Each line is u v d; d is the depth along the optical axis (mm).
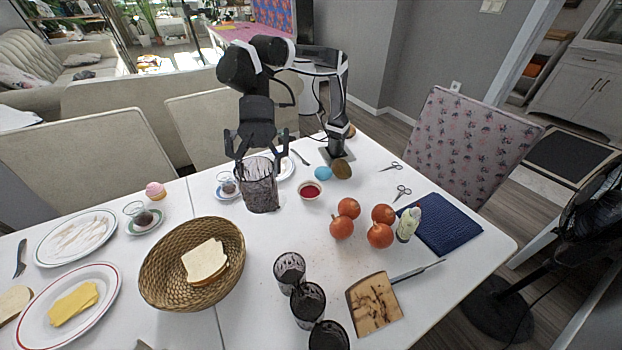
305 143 1076
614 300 1064
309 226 723
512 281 1320
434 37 2097
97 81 1304
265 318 531
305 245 672
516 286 1062
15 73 2012
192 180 890
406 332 508
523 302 1207
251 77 429
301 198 813
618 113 2223
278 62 469
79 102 1318
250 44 456
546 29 1562
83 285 576
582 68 2317
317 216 752
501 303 1166
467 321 1171
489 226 716
